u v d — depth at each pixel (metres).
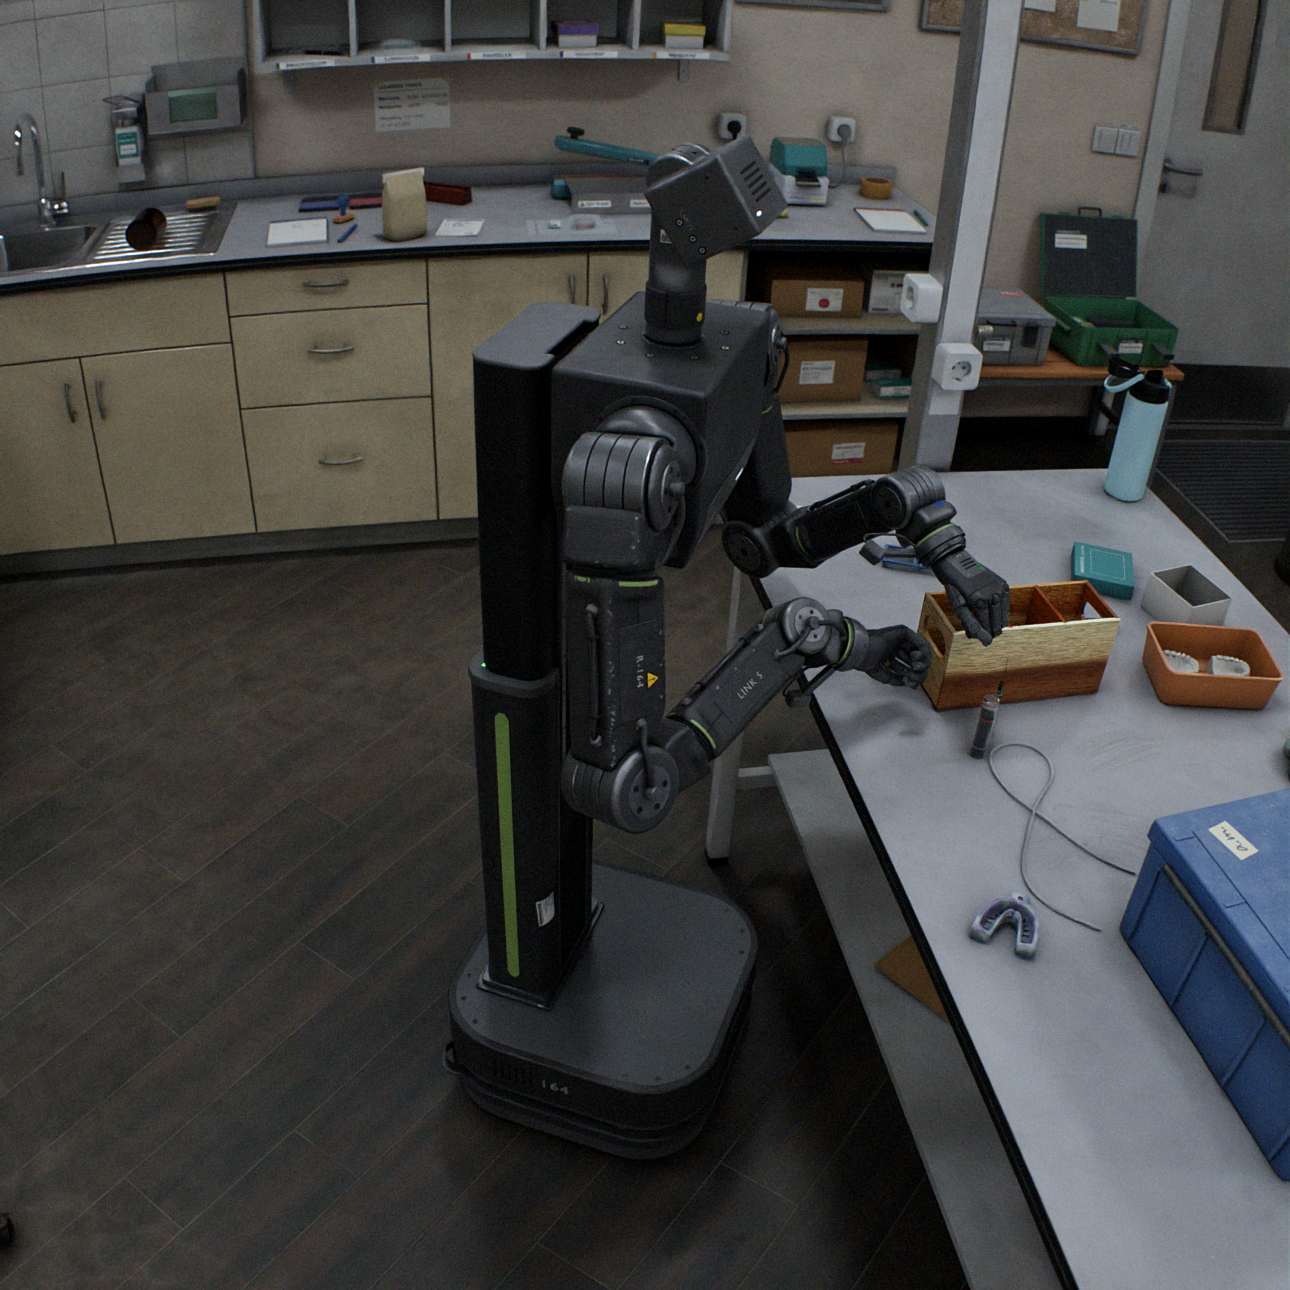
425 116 3.233
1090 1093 1.097
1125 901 1.304
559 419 1.262
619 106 3.317
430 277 2.945
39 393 2.905
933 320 1.946
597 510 1.154
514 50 2.928
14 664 2.926
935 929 1.268
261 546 3.375
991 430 4.193
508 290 3.005
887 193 3.418
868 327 3.280
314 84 3.113
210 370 2.974
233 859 2.439
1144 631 1.743
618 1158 1.937
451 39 3.097
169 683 2.896
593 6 3.118
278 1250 1.751
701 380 1.219
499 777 1.627
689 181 1.144
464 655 3.040
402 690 2.917
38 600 3.161
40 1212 1.746
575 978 1.939
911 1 3.246
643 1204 1.867
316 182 3.268
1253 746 1.533
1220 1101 1.083
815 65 3.331
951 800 1.433
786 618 1.376
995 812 1.418
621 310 1.373
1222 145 3.745
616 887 2.105
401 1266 1.749
